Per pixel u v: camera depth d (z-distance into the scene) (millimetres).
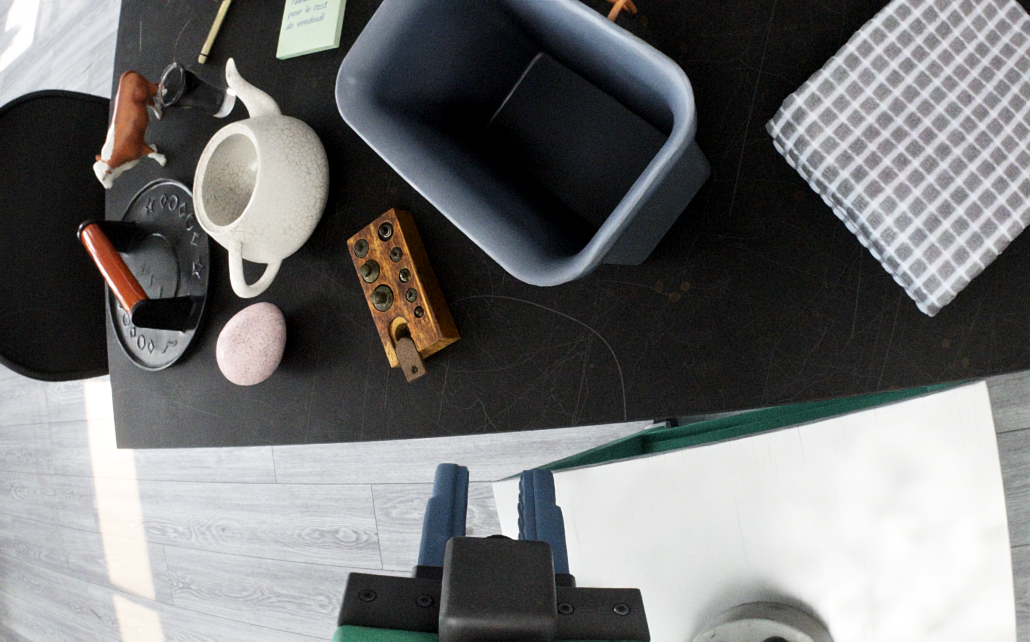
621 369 485
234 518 1710
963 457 511
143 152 701
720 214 458
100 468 2034
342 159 604
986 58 328
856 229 395
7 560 2478
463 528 220
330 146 612
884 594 533
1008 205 317
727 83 457
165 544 1859
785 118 376
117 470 1982
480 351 535
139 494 1921
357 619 162
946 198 334
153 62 760
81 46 2253
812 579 563
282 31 641
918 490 527
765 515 586
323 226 610
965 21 329
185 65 726
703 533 610
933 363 393
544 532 212
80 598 2136
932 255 338
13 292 920
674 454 626
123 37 804
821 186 375
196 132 706
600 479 656
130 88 673
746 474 596
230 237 555
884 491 541
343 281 597
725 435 961
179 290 695
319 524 1572
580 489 664
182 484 1815
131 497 1943
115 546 1998
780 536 579
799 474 575
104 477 2022
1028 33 316
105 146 667
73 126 1018
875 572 539
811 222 431
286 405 624
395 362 540
